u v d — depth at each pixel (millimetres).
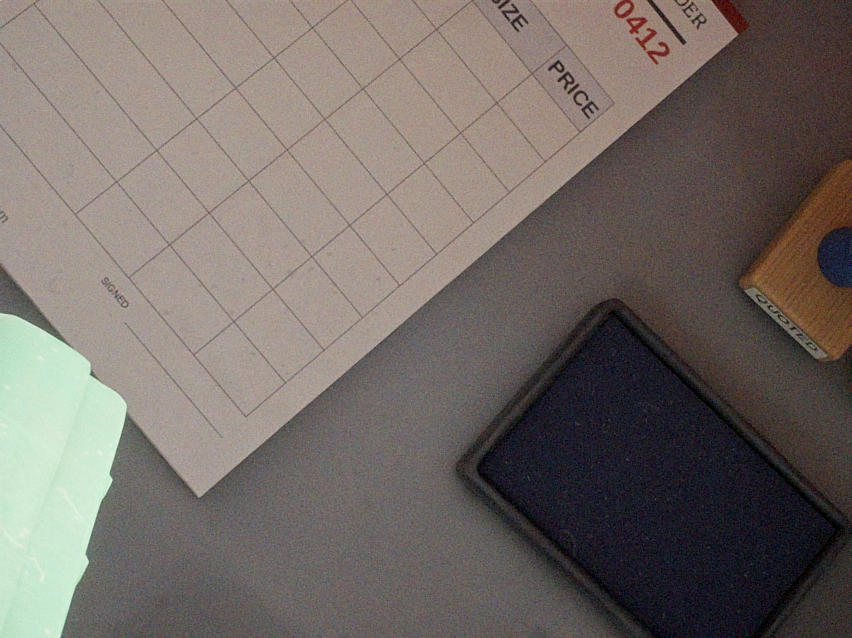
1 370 99
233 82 469
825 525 491
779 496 488
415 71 482
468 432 480
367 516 471
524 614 478
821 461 503
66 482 95
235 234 465
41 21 459
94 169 458
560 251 492
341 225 472
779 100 514
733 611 481
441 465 477
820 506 489
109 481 101
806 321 491
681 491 482
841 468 505
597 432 478
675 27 501
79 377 103
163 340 457
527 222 491
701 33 503
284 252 467
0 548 86
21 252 451
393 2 483
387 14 482
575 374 479
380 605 469
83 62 461
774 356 504
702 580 480
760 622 483
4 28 457
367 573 469
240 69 470
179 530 459
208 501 461
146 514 457
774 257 491
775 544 487
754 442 487
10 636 82
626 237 497
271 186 469
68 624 449
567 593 481
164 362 456
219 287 462
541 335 488
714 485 484
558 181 488
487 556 477
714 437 486
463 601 474
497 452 471
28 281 451
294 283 467
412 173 478
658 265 499
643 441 481
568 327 490
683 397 485
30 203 453
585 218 495
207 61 468
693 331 499
